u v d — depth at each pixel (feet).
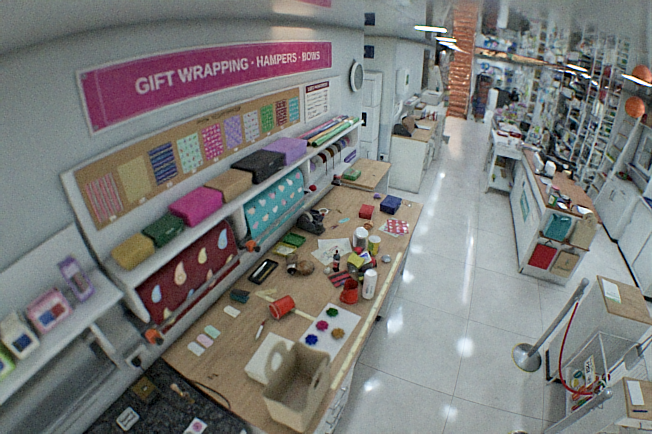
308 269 5.393
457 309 8.025
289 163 4.779
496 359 6.413
